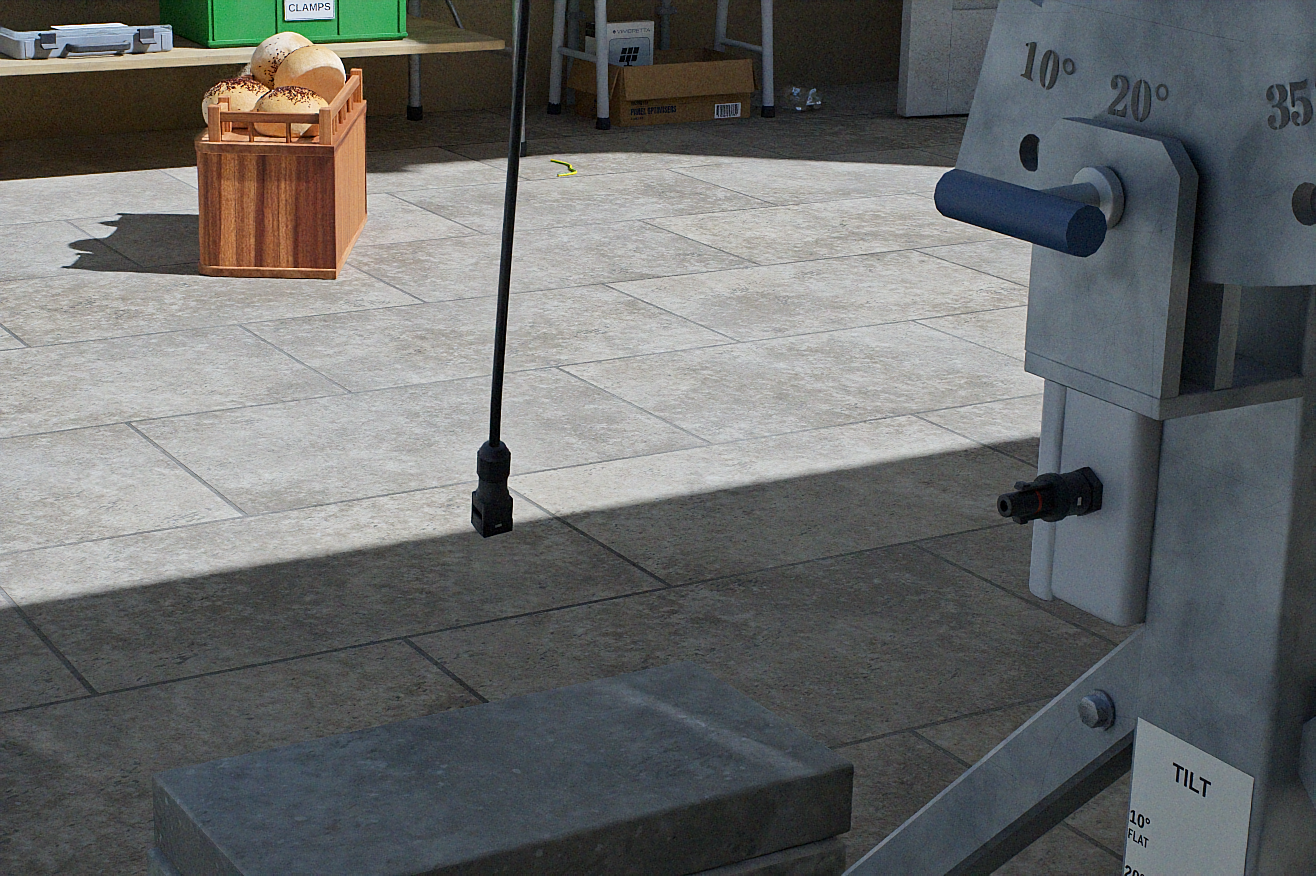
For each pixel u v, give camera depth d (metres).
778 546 2.530
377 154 4.710
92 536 2.507
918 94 5.272
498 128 5.041
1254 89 0.743
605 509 2.634
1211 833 0.885
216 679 2.147
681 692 1.621
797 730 1.564
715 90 5.171
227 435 2.867
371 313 3.465
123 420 2.917
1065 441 0.913
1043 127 0.832
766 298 3.615
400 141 4.859
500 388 1.278
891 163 4.753
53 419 2.914
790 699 2.135
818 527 2.593
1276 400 0.810
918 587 2.420
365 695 2.120
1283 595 0.839
